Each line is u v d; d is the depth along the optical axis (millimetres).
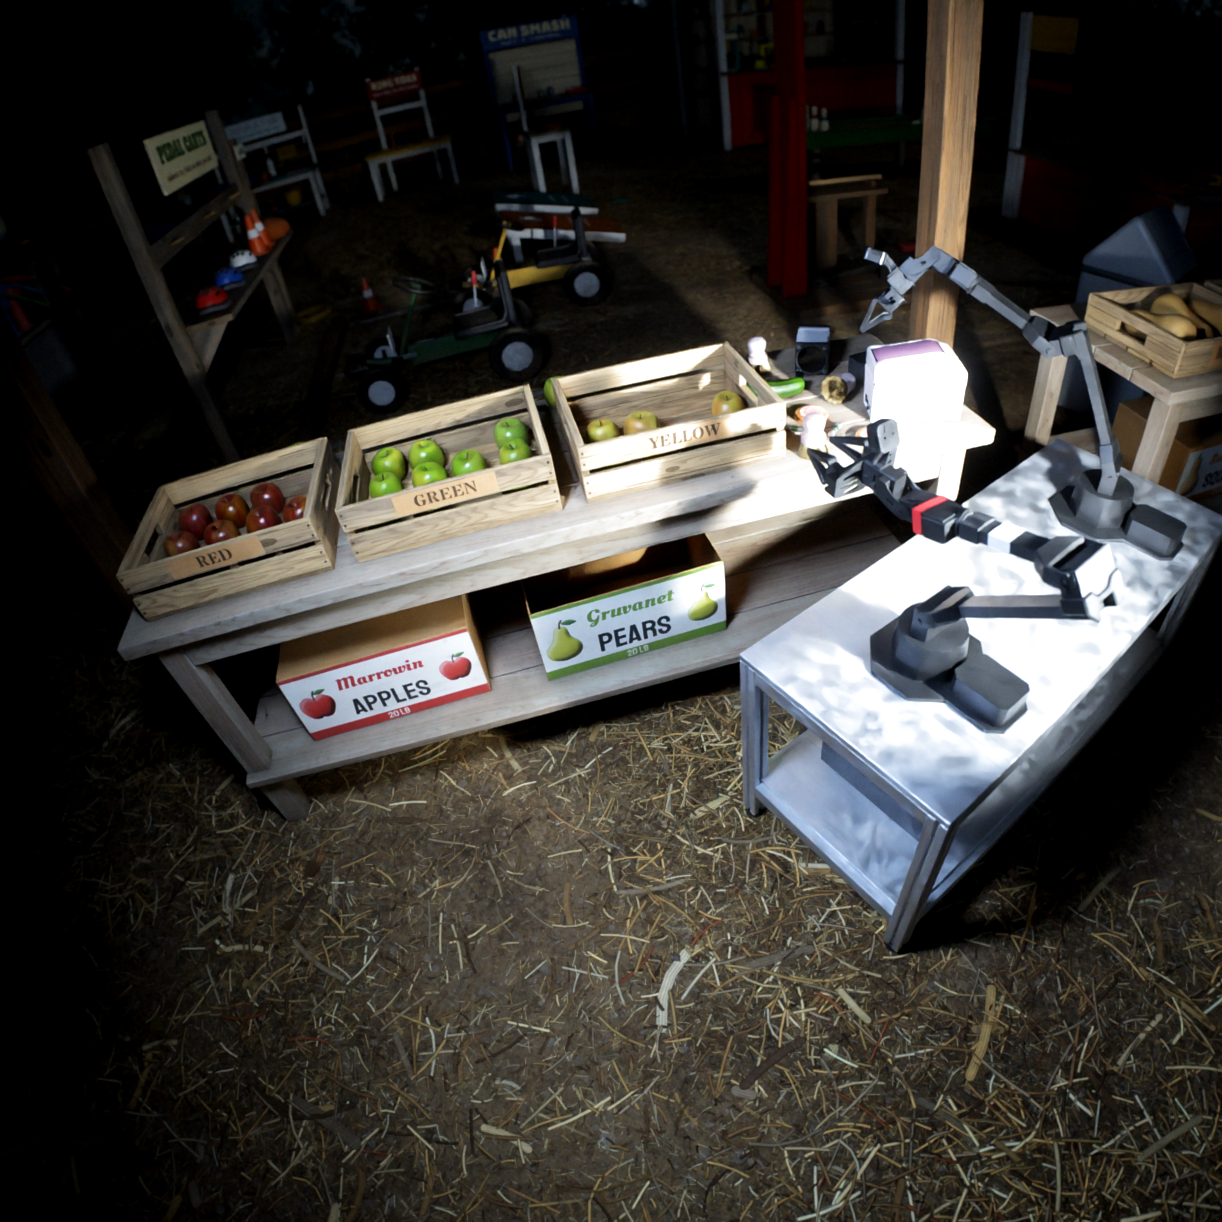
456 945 1516
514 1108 1253
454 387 3626
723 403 1537
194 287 6542
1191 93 9614
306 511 1318
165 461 3529
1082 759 1660
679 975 1423
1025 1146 1086
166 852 1750
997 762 1095
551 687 1752
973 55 1488
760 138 7927
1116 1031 1199
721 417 1390
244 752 1596
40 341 4195
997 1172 1064
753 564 1998
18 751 2078
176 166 2878
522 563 1464
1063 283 3953
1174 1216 943
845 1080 1228
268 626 1399
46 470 1573
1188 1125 1045
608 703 1984
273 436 3522
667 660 1774
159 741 2052
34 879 1704
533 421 1460
